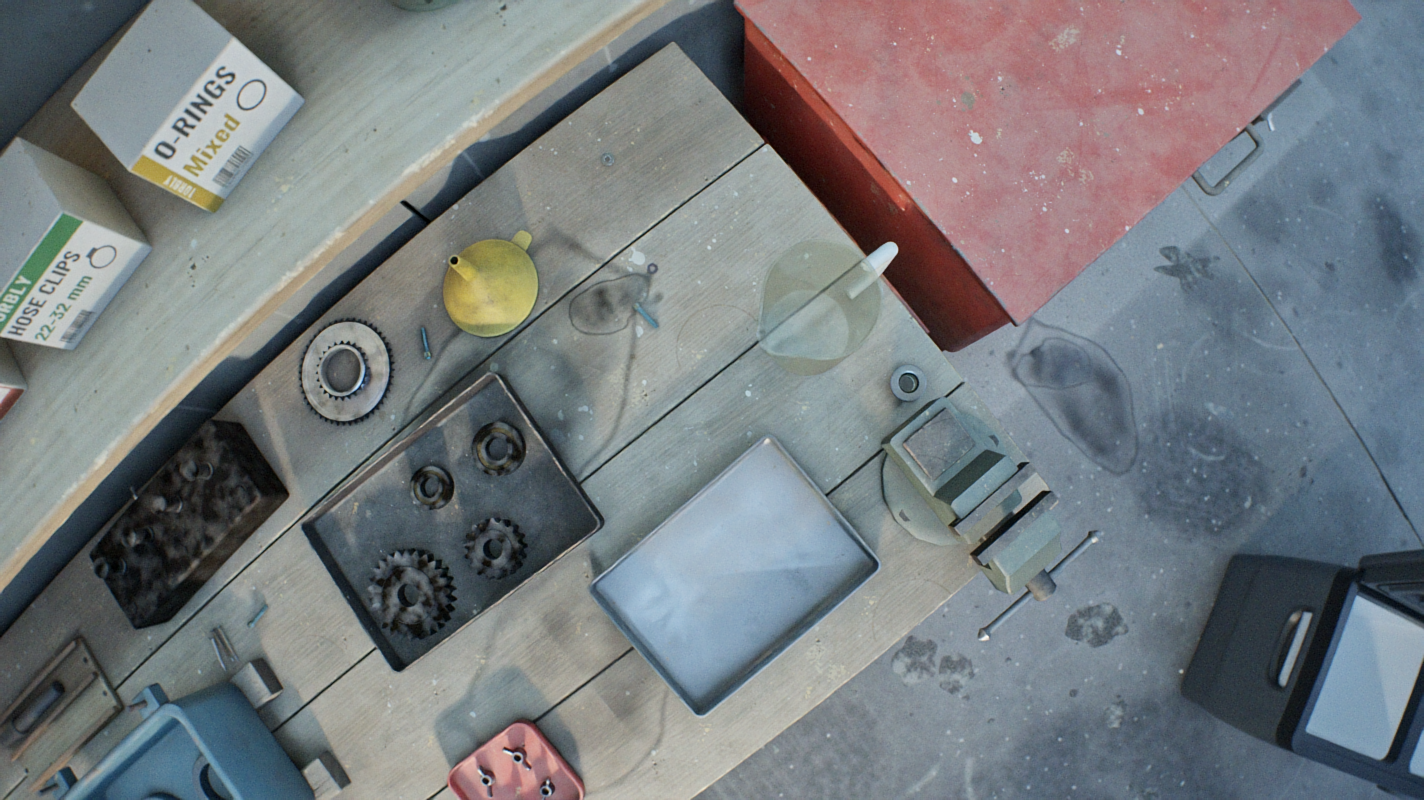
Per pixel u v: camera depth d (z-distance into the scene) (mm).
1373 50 1823
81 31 388
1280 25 865
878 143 850
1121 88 856
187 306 388
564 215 882
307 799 776
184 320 387
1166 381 1744
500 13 400
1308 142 1796
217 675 840
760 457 855
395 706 837
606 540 852
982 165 847
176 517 788
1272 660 1397
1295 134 1798
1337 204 1781
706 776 829
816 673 838
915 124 852
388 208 406
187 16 324
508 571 825
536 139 946
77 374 385
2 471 381
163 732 755
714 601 842
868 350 868
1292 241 1773
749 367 867
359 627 845
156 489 791
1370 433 1729
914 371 847
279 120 389
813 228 880
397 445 827
